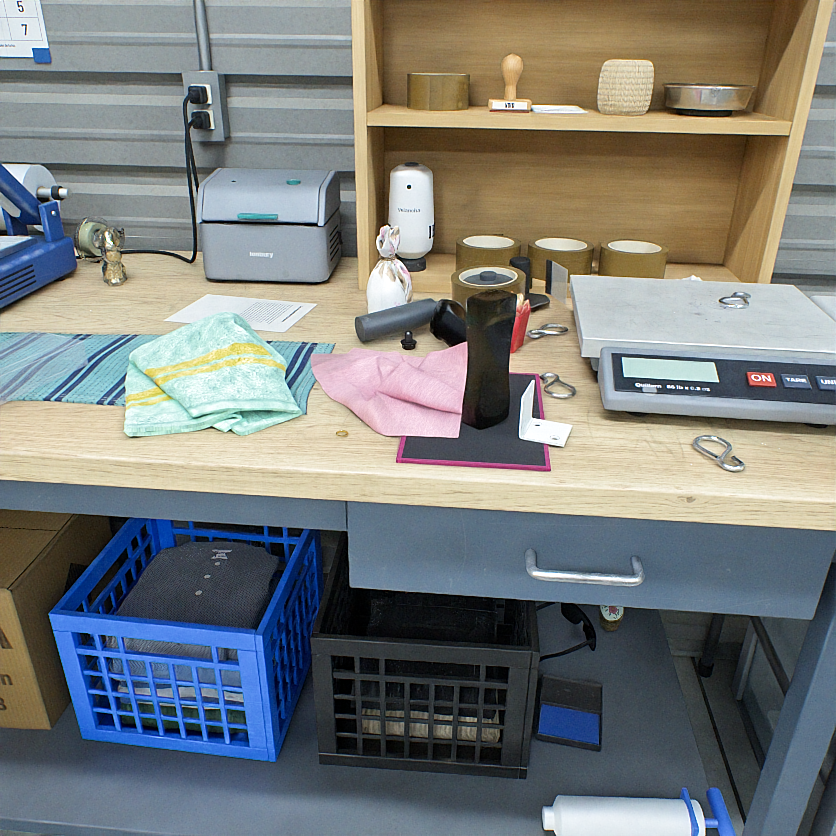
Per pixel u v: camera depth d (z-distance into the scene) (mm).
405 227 1148
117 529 1702
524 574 728
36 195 1237
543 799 1144
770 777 850
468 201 1258
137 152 1314
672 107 1069
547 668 1387
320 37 1206
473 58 1160
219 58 1234
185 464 676
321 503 739
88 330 981
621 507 654
